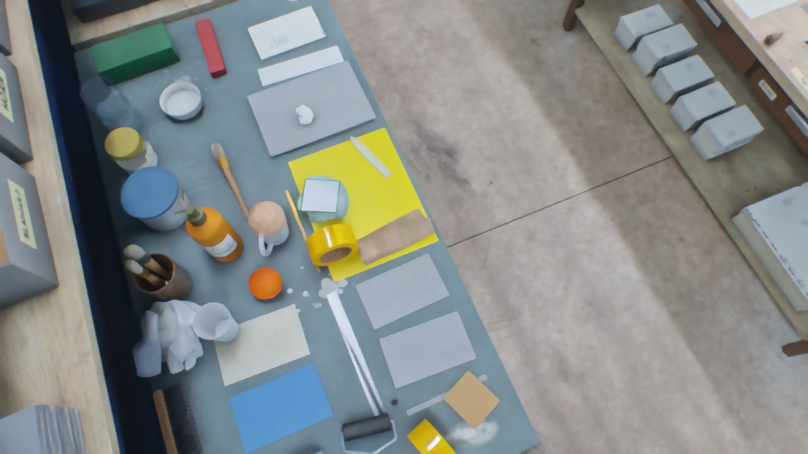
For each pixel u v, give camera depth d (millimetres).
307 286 1289
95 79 1519
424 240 1330
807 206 2072
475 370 1214
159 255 1201
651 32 2384
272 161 1417
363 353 1229
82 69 1532
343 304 1272
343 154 1423
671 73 2295
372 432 1137
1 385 626
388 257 1314
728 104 2235
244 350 1231
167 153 1428
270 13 1606
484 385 1197
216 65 1508
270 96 1480
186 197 1346
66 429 576
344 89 1487
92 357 638
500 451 1150
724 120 2167
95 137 1448
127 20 1599
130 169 1360
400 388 1200
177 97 1490
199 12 1644
